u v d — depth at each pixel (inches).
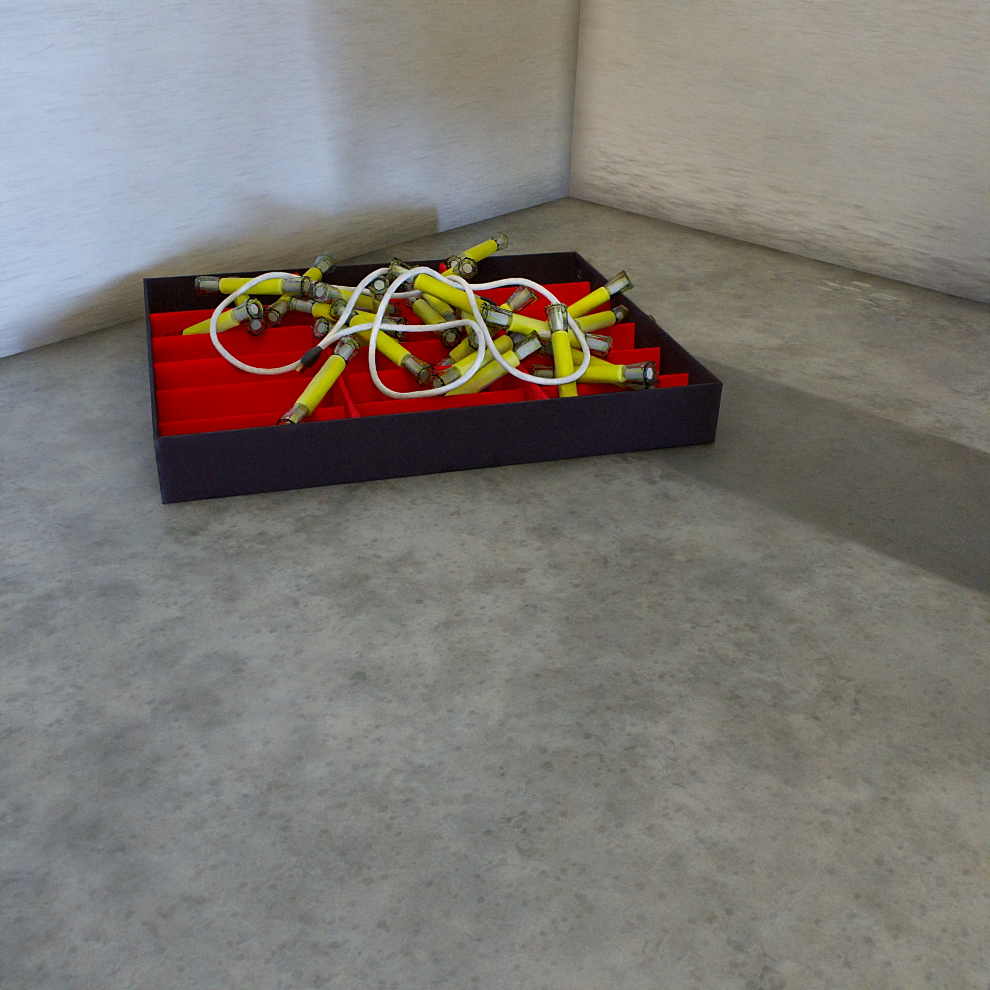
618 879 22.54
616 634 29.65
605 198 65.86
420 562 32.36
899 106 52.68
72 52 41.91
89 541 32.77
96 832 23.16
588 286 48.80
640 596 31.21
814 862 23.07
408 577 31.67
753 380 44.44
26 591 30.49
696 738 26.24
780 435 40.25
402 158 56.40
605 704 27.19
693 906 22.01
